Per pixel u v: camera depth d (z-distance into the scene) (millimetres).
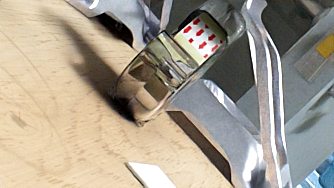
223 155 580
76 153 351
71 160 339
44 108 363
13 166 286
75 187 318
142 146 449
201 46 478
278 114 643
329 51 810
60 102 389
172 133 536
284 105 820
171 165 468
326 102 932
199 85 578
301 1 890
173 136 532
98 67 512
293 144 1020
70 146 351
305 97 818
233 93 1756
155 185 400
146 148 452
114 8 628
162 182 415
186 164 500
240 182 560
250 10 578
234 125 572
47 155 321
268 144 557
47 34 472
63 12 556
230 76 1759
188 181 471
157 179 412
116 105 473
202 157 554
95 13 614
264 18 1762
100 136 399
